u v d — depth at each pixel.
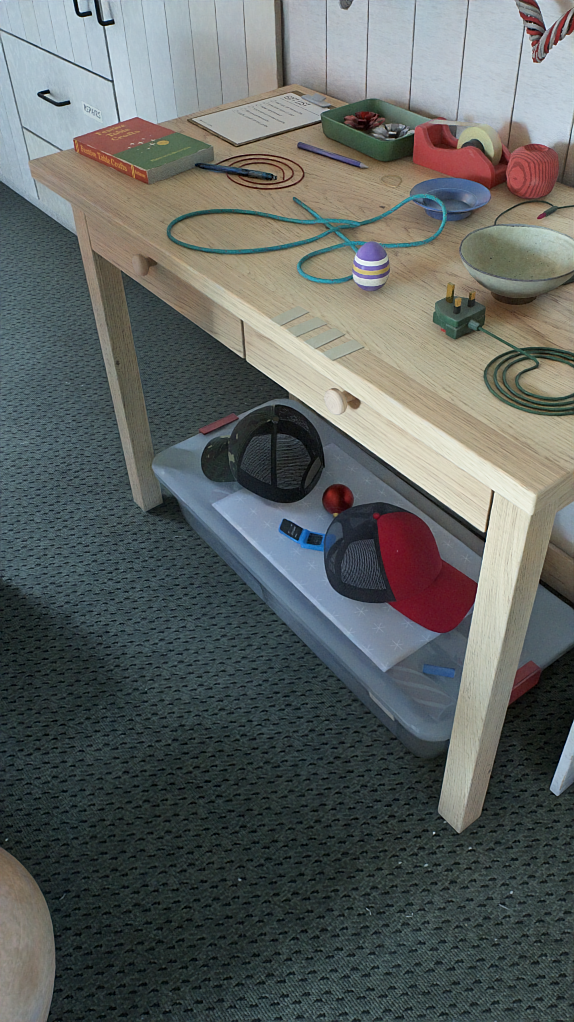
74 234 2.873
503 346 0.935
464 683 1.096
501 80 1.257
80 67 2.273
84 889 1.272
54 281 2.640
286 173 1.300
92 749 1.443
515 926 1.212
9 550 1.794
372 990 1.158
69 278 2.650
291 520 1.608
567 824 1.318
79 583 1.719
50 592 1.704
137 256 1.245
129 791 1.384
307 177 1.286
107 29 2.067
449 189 1.199
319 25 1.505
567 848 1.291
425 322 0.976
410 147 1.319
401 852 1.295
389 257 1.093
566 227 1.136
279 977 1.174
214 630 1.620
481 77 1.282
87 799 1.377
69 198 1.304
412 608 1.407
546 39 1.066
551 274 0.994
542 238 1.020
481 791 1.262
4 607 1.680
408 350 0.935
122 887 1.272
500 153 1.225
